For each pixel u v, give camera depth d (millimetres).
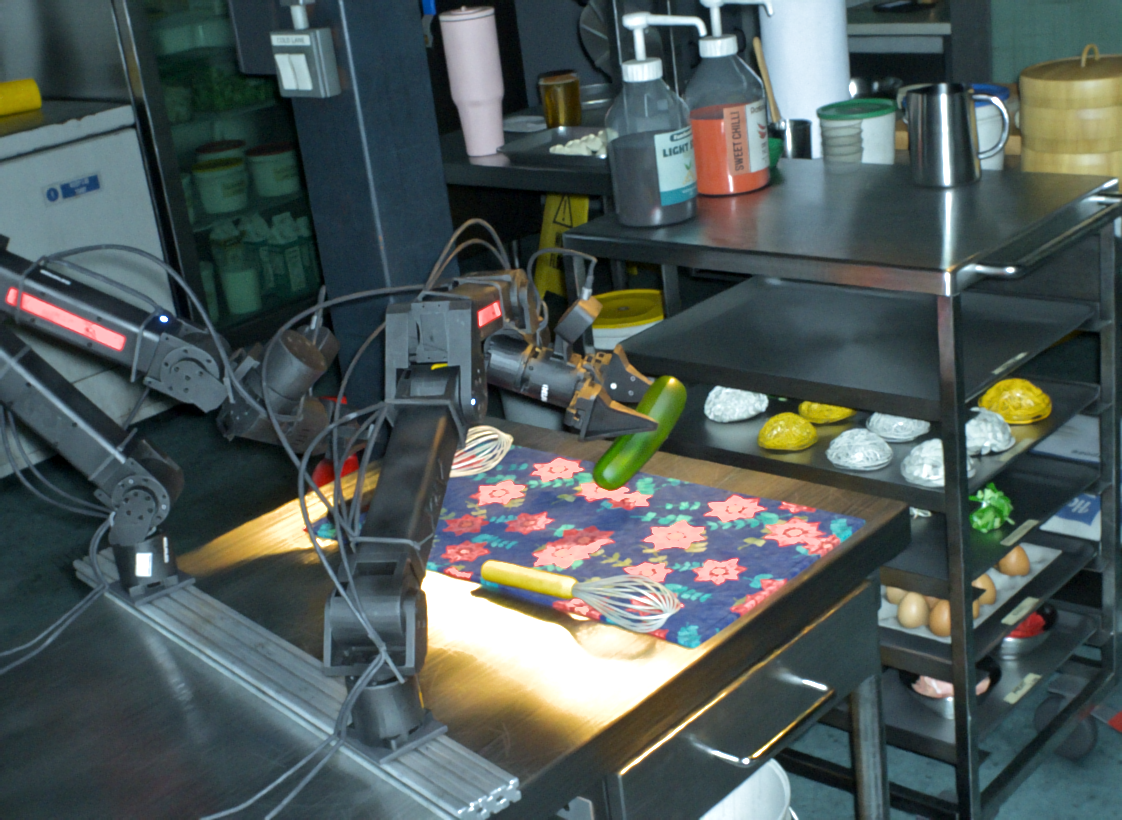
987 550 2150
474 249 5201
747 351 2276
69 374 4203
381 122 2174
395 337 1559
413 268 2257
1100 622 2393
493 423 2151
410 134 2216
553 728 1426
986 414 2165
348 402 2381
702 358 2272
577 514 1835
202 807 1377
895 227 2053
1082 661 2445
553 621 1611
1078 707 2331
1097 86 2201
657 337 2361
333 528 1882
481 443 2077
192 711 1533
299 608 1709
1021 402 2222
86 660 1658
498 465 1999
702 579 1647
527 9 6065
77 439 1671
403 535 1412
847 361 2188
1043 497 2279
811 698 1656
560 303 5079
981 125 2373
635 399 1844
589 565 1709
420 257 2264
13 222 4023
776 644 1606
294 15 2125
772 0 2627
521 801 1350
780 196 2276
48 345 4146
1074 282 2377
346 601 1354
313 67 2117
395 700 1366
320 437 1429
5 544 3812
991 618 2224
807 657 1638
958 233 1993
